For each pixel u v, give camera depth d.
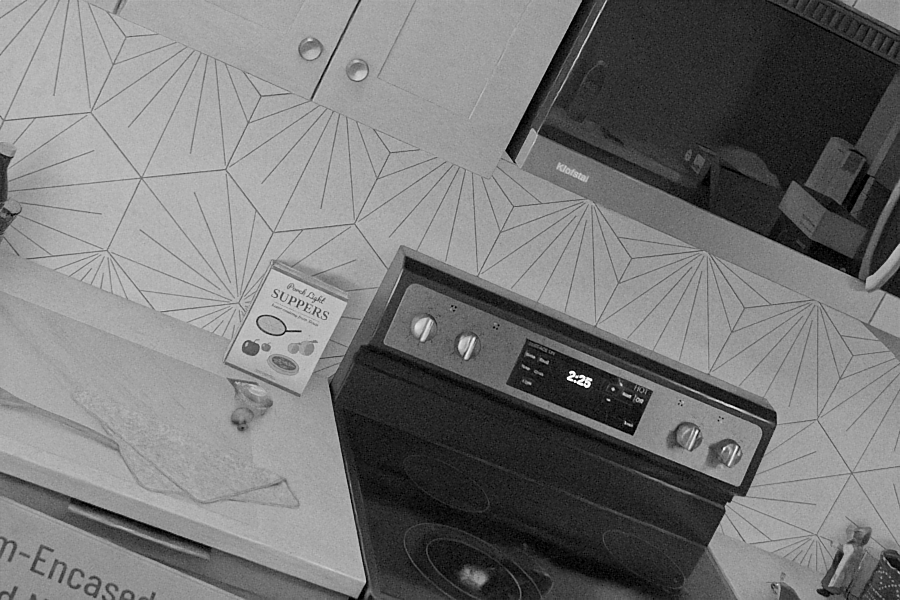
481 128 2.387
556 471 2.827
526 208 2.780
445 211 2.757
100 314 2.593
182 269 2.706
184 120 2.643
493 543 2.490
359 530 2.322
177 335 2.662
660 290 2.861
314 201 2.714
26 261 2.651
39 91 2.592
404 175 2.729
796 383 2.954
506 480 2.752
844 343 2.951
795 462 2.995
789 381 2.950
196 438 2.317
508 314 2.730
